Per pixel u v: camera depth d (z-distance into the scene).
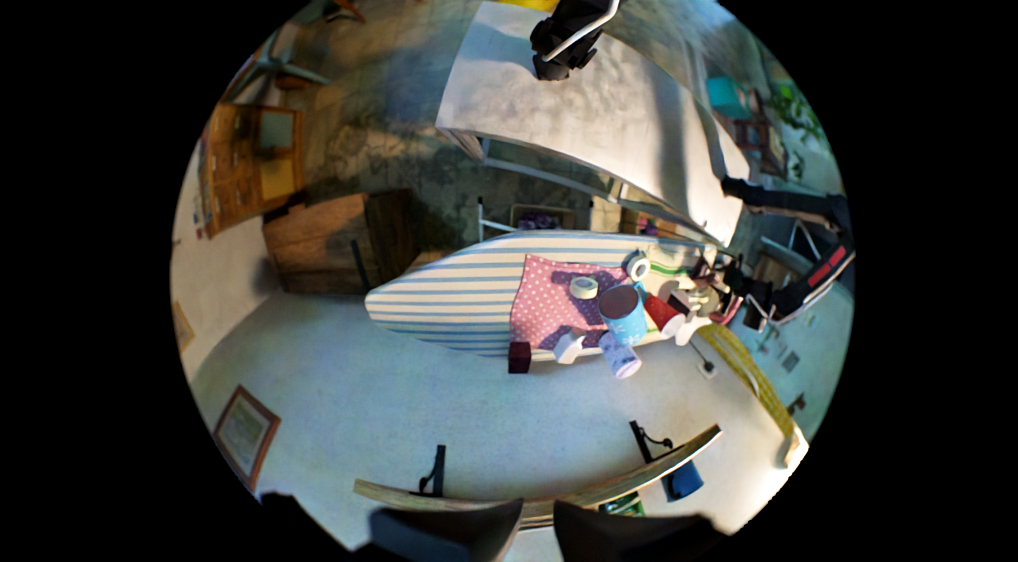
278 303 0.695
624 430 0.351
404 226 0.982
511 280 0.387
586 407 0.433
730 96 0.441
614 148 0.280
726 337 0.511
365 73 0.572
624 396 0.446
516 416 0.421
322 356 0.485
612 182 1.107
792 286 0.116
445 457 0.304
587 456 0.307
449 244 1.234
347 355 0.525
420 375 0.515
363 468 0.217
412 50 0.562
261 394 0.216
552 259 0.372
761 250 1.538
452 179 1.042
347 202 0.556
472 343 0.464
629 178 0.307
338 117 0.690
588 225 1.222
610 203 1.177
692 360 0.508
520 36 0.166
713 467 0.150
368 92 0.660
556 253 0.367
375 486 0.128
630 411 0.398
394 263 0.881
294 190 0.741
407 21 0.397
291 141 0.560
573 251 0.367
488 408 0.440
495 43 0.173
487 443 0.350
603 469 0.268
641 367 0.532
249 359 0.288
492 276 0.379
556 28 0.090
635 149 0.279
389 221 0.812
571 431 0.374
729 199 0.323
